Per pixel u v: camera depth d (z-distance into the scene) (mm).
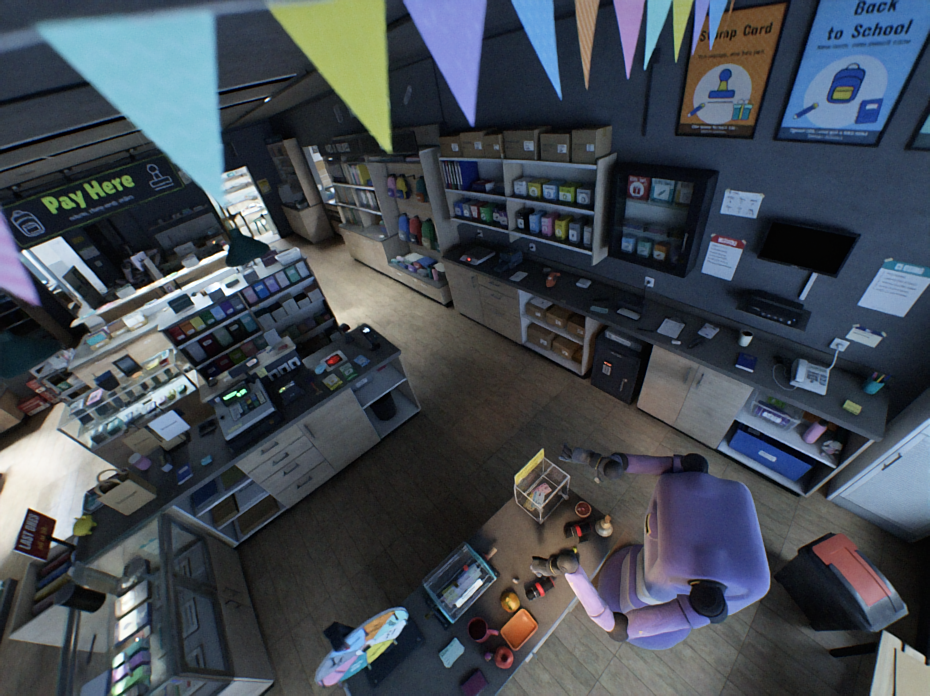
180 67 305
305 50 361
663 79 1801
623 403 3042
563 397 3223
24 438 4127
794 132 1492
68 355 4008
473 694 1080
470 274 3760
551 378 3438
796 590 1663
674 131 1920
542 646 1795
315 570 2324
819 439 1927
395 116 3922
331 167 5578
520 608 1282
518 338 3731
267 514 2561
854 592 1331
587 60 729
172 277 4412
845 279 1643
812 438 1888
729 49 1500
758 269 1975
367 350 2816
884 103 1206
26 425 4373
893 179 1308
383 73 417
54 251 8316
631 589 1592
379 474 2898
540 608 1270
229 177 10770
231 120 5207
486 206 3430
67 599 1342
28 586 1772
